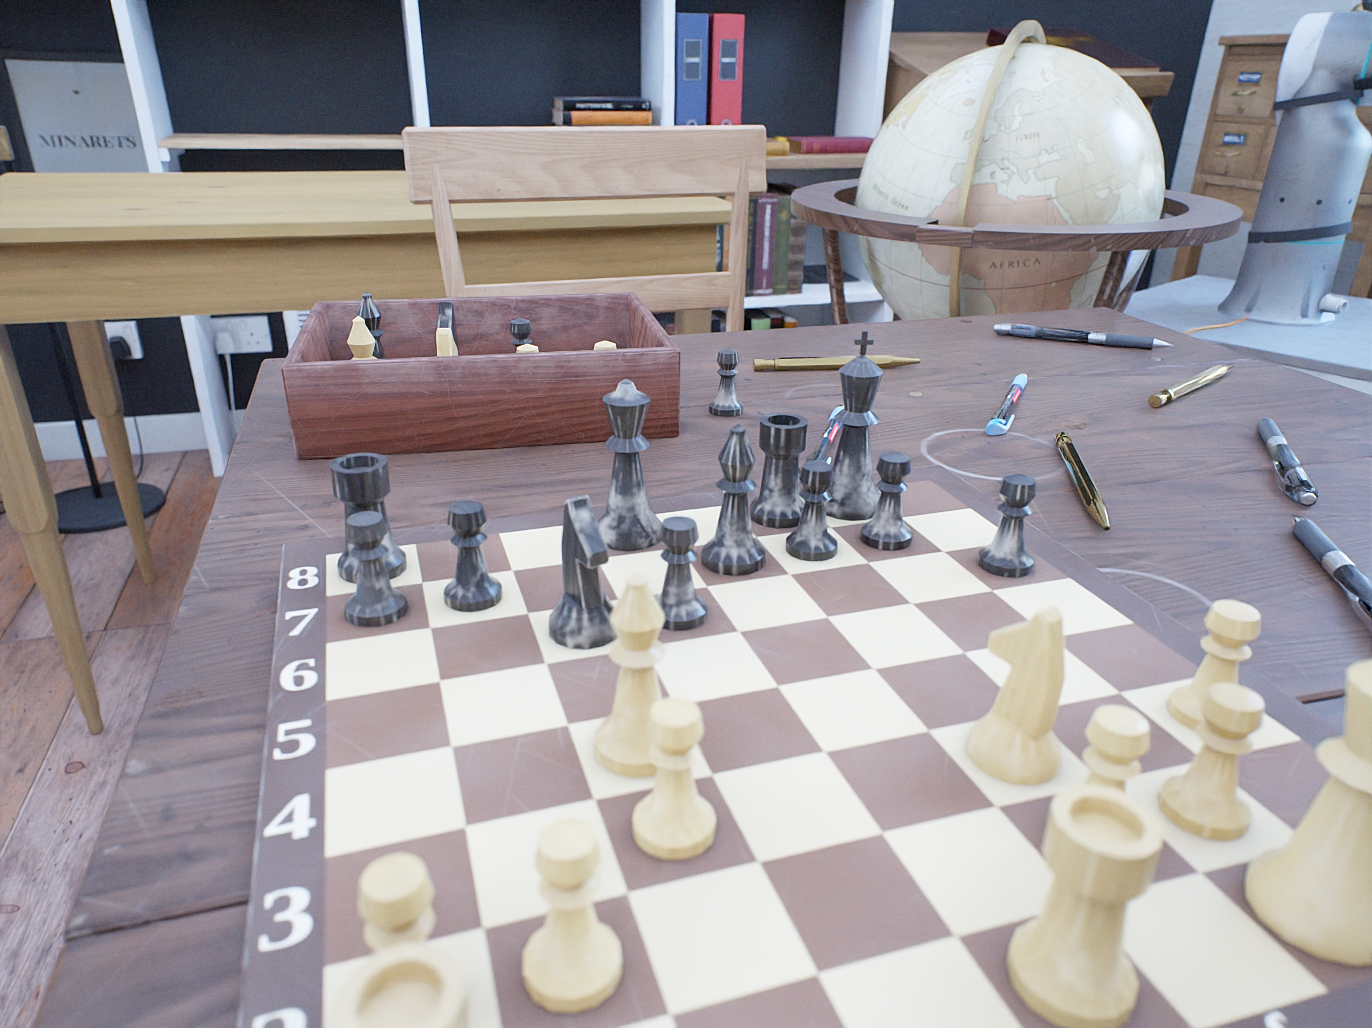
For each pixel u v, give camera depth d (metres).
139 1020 0.258
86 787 1.438
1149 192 1.114
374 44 2.387
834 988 0.251
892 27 2.706
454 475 0.588
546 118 2.557
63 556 1.428
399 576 0.445
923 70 2.397
